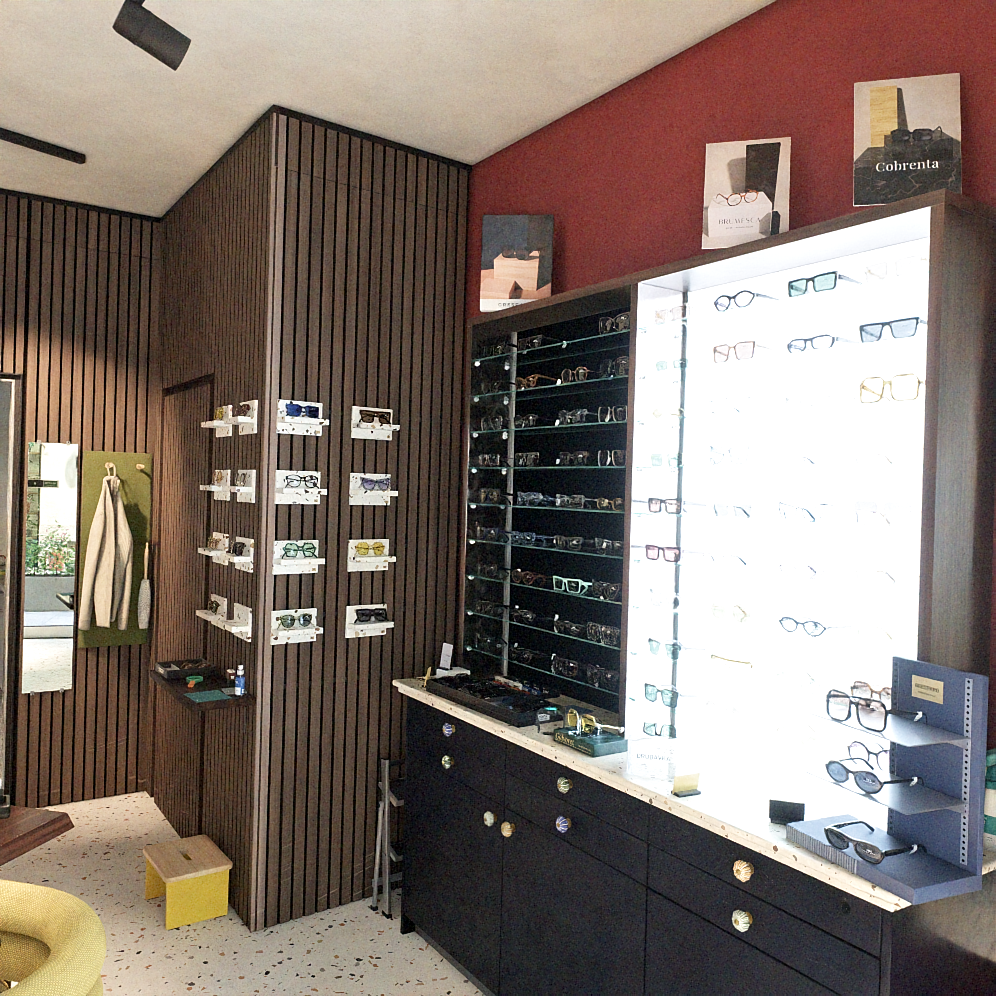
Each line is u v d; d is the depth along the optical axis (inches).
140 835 158.54
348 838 134.16
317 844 131.61
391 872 139.00
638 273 98.44
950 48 78.60
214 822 140.42
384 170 135.83
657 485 100.68
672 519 102.12
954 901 68.86
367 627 132.16
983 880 71.27
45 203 168.27
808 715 87.71
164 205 171.79
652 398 99.98
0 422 279.18
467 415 127.97
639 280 98.28
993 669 74.33
